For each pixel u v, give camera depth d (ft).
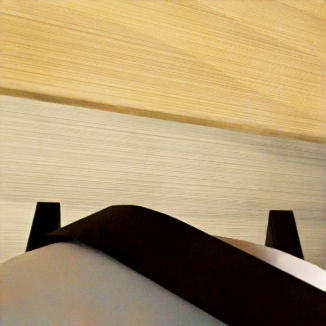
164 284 0.329
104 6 1.058
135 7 1.094
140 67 1.093
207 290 0.323
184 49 1.150
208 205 1.403
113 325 0.316
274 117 1.273
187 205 1.370
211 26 1.191
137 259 0.349
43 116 1.187
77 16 1.027
